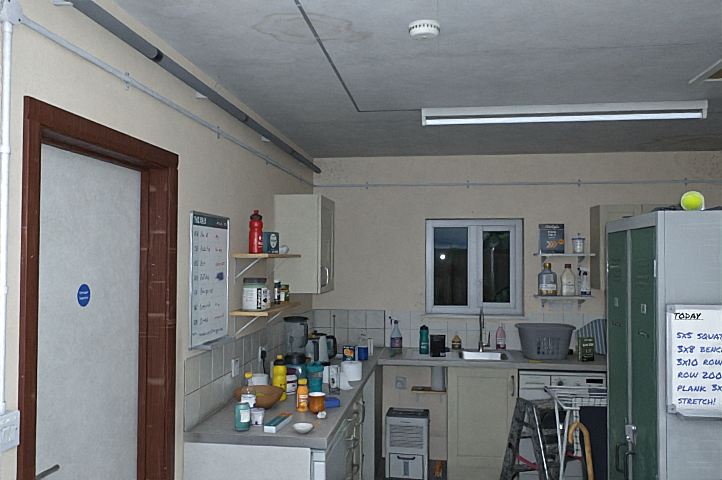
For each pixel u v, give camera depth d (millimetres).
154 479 2393
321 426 2666
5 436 1470
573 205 4888
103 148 1966
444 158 5036
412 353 4737
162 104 2380
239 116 3091
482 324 4639
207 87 2647
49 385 1861
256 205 3590
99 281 2132
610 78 2863
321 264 3941
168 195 2423
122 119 2082
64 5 1715
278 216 3958
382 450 5043
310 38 2358
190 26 2240
